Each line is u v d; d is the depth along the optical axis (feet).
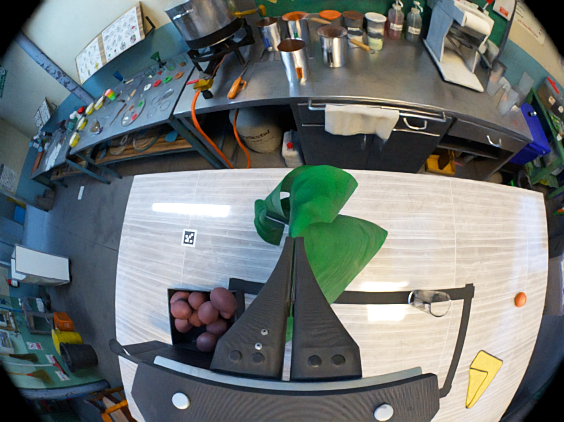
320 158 4.032
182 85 3.419
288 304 0.293
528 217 1.403
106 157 5.224
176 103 3.339
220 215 2.262
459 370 1.249
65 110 5.116
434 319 1.534
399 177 1.967
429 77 2.230
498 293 1.361
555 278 1.712
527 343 0.897
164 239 2.348
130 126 3.504
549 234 2.831
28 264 3.935
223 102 2.768
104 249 6.202
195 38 2.280
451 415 1.015
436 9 1.502
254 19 2.864
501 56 1.874
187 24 1.996
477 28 1.028
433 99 2.133
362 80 2.408
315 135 3.315
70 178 8.481
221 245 2.173
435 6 1.477
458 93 2.073
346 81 2.449
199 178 2.449
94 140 3.905
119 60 3.733
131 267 2.368
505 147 2.137
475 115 1.941
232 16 2.177
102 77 4.163
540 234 1.265
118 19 2.320
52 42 1.671
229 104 2.763
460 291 1.529
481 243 1.578
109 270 5.911
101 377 4.798
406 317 1.617
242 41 2.576
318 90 2.487
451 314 1.493
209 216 2.288
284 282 0.318
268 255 2.048
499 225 1.546
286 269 0.344
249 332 0.237
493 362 1.085
